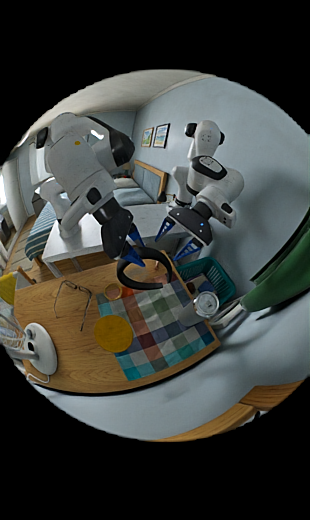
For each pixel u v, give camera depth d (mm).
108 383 180
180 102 521
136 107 1139
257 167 438
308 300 117
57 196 424
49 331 219
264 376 61
